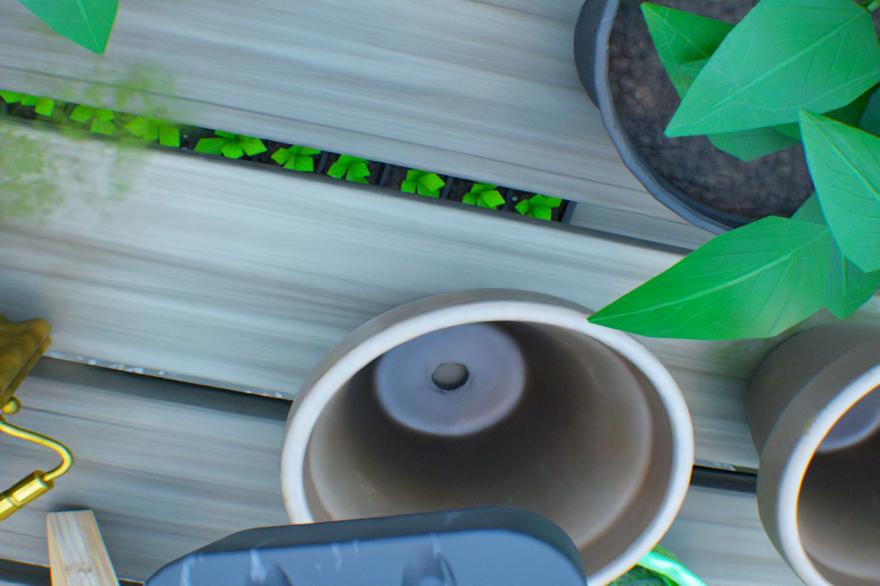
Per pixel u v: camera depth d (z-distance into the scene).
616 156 0.421
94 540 0.411
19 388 0.424
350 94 0.404
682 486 0.351
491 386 0.435
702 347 0.447
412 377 0.431
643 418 0.365
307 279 0.423
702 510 0.469
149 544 0.448
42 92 0.393
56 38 0.388
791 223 0.259
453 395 0.435
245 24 0.393
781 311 0.267
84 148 0.400
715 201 0.339
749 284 0.267
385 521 0.144
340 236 0.419
